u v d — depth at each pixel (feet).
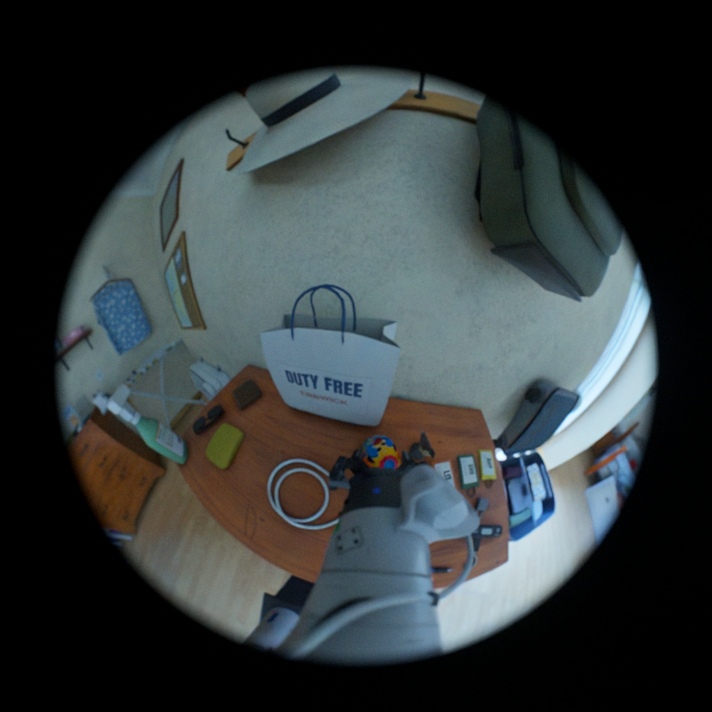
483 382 1.003
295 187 0.360
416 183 0.276
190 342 2.285
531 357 0.643
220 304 1.146
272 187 0.328
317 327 0.907
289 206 0.470
